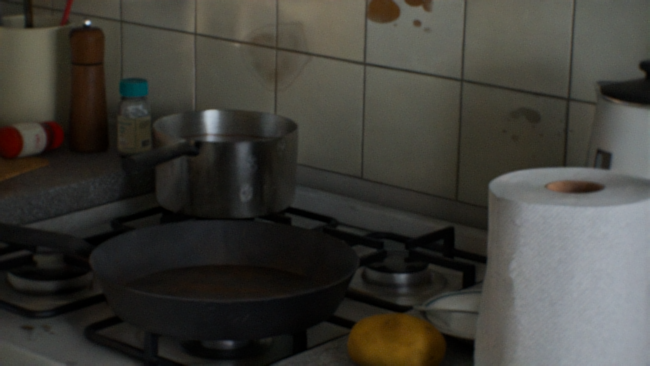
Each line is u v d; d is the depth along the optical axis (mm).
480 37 1920
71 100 2191
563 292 1234
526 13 1871
